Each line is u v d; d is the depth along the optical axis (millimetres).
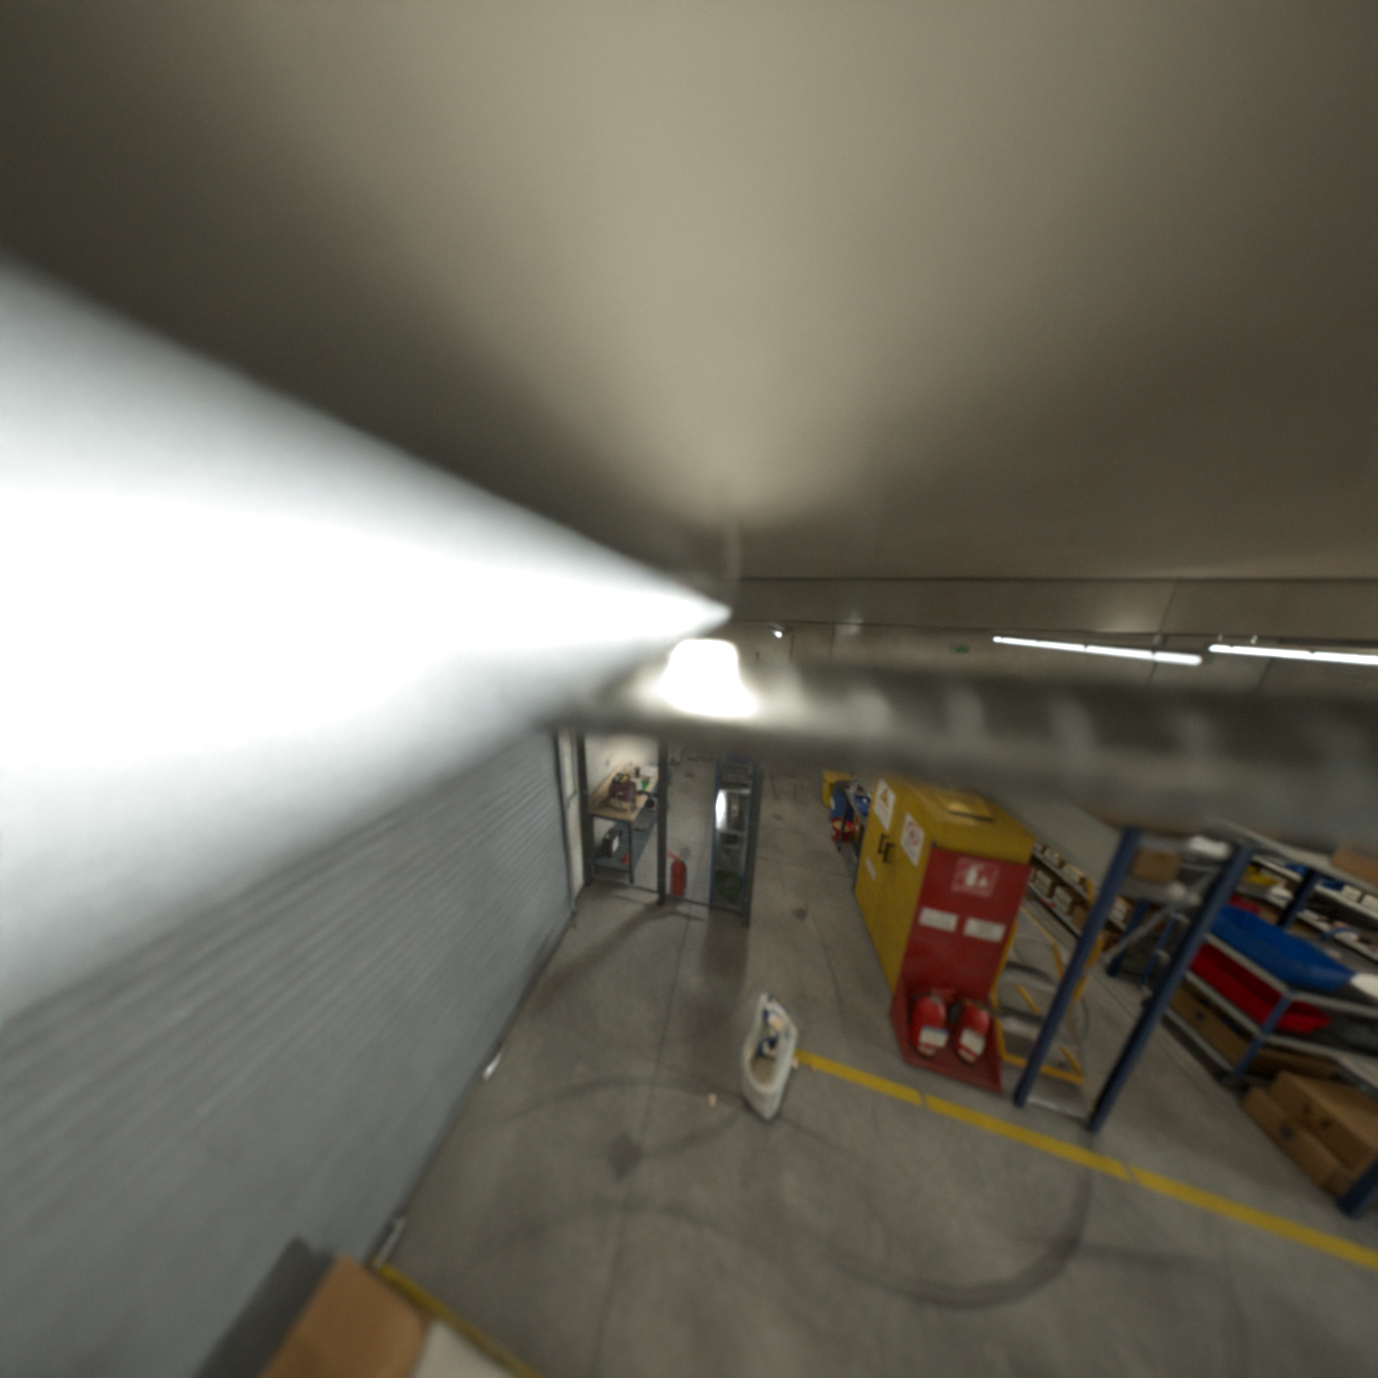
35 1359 667
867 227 239
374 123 194
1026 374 377
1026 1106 1746
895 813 2320
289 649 54
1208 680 462
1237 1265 1328
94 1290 727
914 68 169
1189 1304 1249
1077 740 423
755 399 434
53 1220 678
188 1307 856
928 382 394
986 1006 1808
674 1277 1272
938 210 228
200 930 845
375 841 1243
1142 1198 1477
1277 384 381
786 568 2005
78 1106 698
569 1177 1488
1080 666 4645
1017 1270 1305
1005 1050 1902
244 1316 959
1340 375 365
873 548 1352
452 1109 1650
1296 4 149
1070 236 241
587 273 277
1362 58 163
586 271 276
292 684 58
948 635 4981
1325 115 181
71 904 680
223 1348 920
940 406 438
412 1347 951
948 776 479
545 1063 1858
